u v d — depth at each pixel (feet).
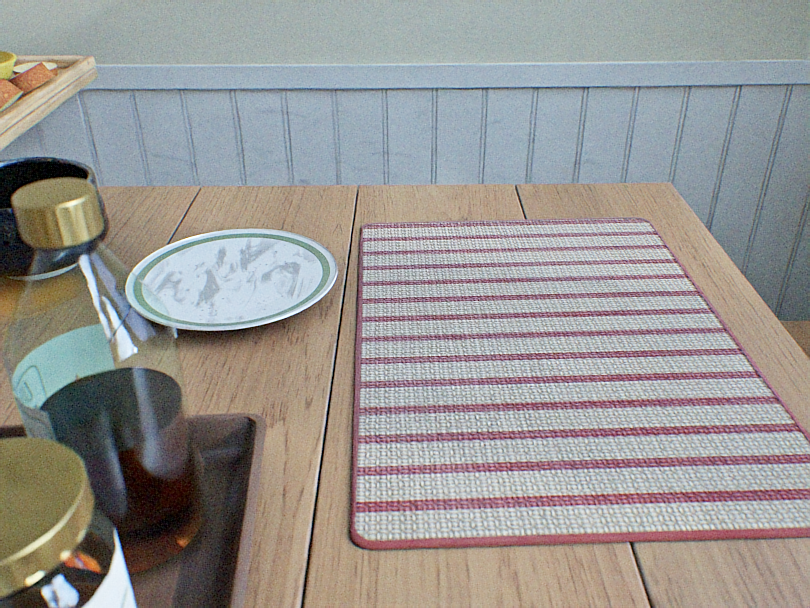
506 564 1.304
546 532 1.354
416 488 1.447
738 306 2.020
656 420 1.613
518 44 4.001
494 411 1.641
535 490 1.441
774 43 4.007
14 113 2.982
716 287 2.106
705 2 3.903
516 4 3.902
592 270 2.177
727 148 4.298
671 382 1.726
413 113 4.180
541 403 1.663
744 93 4.138
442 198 2.644
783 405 1.653
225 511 1.380
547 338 1.880
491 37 3.983
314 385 1.736
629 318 1.958
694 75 4.062
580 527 1.364
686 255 2.270
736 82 4.082
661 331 1.905
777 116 4.202
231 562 1.263
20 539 0.835
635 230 2.401
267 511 1.410
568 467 1.493
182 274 2.129
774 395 1.685
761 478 1.467
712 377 1.741
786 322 3.722
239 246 2.260
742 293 2.078
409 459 1.515
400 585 1.268
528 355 1.818
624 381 1.729
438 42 3.994
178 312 1.941
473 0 3.891
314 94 4.126
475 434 1.578
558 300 2.036
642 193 2.670
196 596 1.226
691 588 1.262
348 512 1.406
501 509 1.400
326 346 1.870
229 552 1.287
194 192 2.700
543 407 1.652
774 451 1.531
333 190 2.711
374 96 4.132
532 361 1.797
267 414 1.649
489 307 2.007
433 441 1.560
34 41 3.988
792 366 1.790
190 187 2.740
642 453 1.527
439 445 1.549
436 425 1.602
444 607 1.232
